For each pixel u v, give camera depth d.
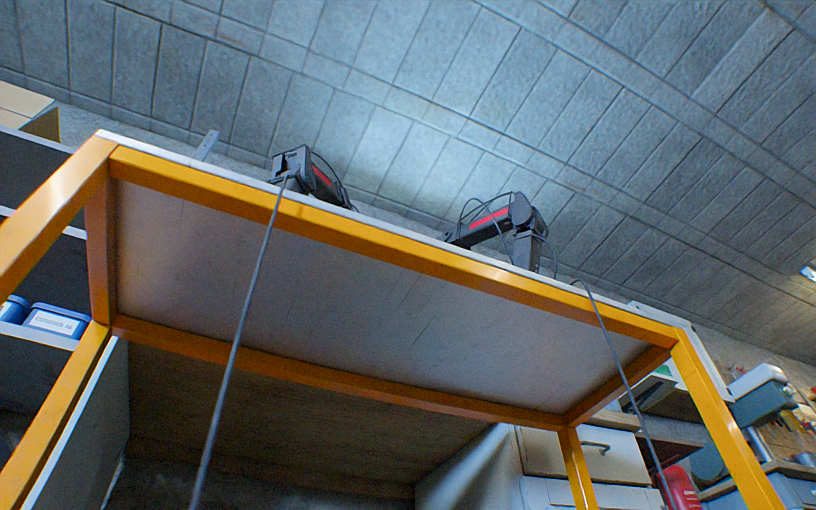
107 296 0.654
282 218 0.566
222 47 1.849
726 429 0.647
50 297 1.219
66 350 0.875
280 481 1.253
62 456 0.619
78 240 1.077
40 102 1.409
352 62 1.927
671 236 2.676
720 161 2.307
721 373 2.856
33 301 1.229
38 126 1.393
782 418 2.189
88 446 0.750
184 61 1.879
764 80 1.991
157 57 1.857
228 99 2.014
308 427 1.110
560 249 2.723
